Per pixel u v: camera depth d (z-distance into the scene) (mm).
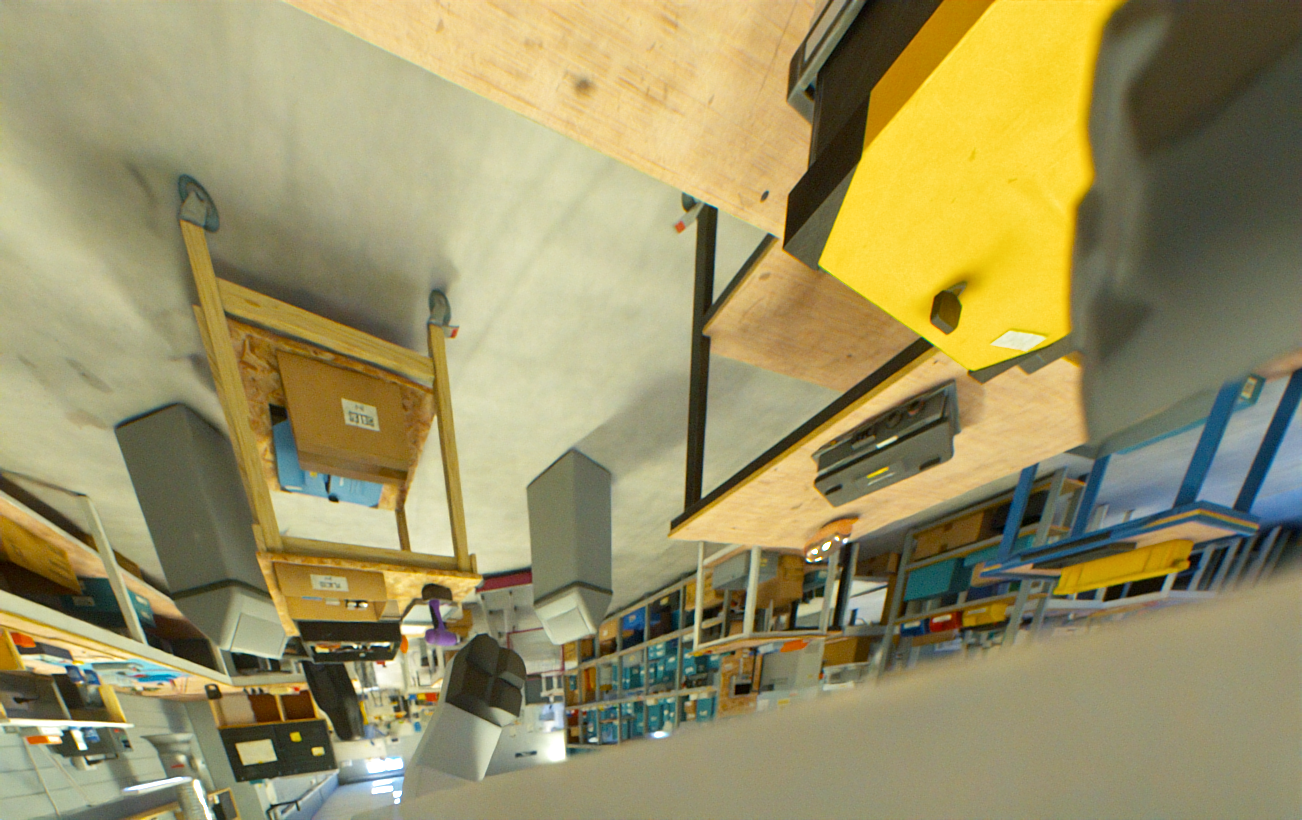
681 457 1833
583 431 1596
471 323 1118
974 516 2697
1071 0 174
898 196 238
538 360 1257
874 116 212
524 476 1850
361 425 1038
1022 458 850
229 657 3850
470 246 938
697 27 252
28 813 1783
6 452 1393
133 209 814
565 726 6299
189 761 2595
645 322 1170
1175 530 1339
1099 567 1604
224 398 918
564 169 823
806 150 315
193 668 2309
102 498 1688
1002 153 218
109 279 927
